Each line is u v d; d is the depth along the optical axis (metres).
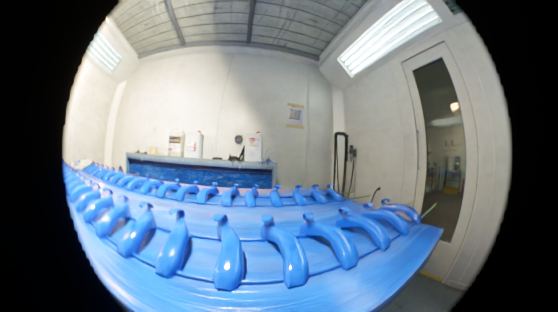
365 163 1.462
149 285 0.051
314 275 0.160
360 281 0.129
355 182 1.602
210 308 0.072
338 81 1.840
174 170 1.155
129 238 0.087
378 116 1.274
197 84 1.453
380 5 0.568
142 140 1.191
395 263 0.142
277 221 0.377
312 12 0.953
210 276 0.129
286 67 1.807
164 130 1.315
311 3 0.827
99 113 0.542
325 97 1.960
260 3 0.838
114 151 0.959
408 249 0.165
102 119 0.645
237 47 1.485
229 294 0.106
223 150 1.546
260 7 0.892
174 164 1.155
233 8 0.847
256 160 1.480
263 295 0.116
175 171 1.158
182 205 0.374
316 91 1.921
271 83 1.736
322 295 0.115
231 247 0.169
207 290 0.100
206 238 0.228
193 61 1.420
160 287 0.062
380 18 0.695
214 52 1.500
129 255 0.068
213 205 0.442
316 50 1.600
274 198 0.524
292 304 0.102
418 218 0.253
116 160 0.976
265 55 1.705
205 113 1.490
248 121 1.640
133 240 0.092
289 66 1.820
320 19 1.038
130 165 0.939
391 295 0.079
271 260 0.199
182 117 1.397
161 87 1.278
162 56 1.195
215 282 0.111
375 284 0.112
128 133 1.089
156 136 1.273
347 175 1.770
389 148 1.136
